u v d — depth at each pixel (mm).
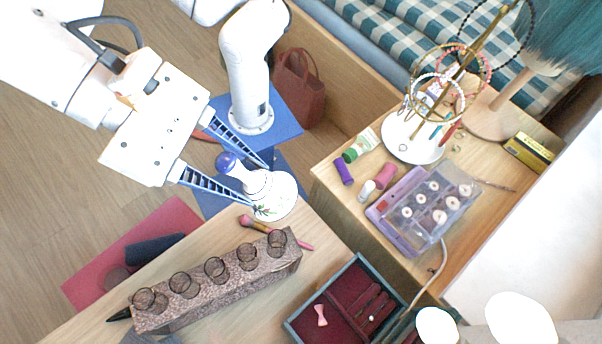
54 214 1396
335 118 1722
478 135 798
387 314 581
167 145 335
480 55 580
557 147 822
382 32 1255
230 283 496
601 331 315
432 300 629
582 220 650
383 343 535
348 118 1632
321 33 1417
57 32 273
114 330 581
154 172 324
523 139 755
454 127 648
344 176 694
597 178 702
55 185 1455
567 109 1746
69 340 567
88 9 321
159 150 329
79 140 1569
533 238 620
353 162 737
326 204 788
